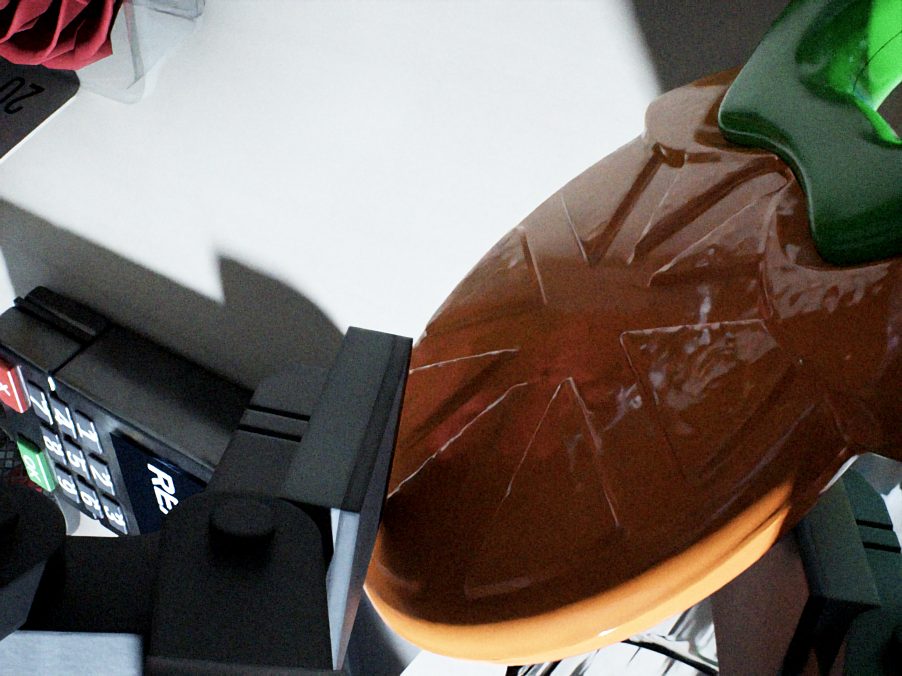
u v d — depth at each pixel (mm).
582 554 111
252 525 91
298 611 85
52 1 289
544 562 113
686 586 106
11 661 86
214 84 327
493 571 118
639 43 243
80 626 87
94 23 302
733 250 124
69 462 443
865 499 122
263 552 91
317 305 357
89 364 414
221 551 90
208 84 329
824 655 98
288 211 340
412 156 300
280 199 339
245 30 308
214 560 89
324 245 340
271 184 338
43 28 303
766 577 113
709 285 124
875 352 101
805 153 125
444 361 155
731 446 106
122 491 428
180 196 367
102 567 93
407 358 127
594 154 266
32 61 299
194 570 87
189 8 315
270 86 315
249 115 326
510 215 292
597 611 109
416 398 151
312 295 356
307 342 371
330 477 103
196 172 355
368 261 333
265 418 118
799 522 109
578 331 136
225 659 79
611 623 109
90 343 424
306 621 85
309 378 127
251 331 386
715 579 106
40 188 415
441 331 162
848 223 112
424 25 273
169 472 393
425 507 133
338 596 103
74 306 437
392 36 280
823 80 135
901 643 89
